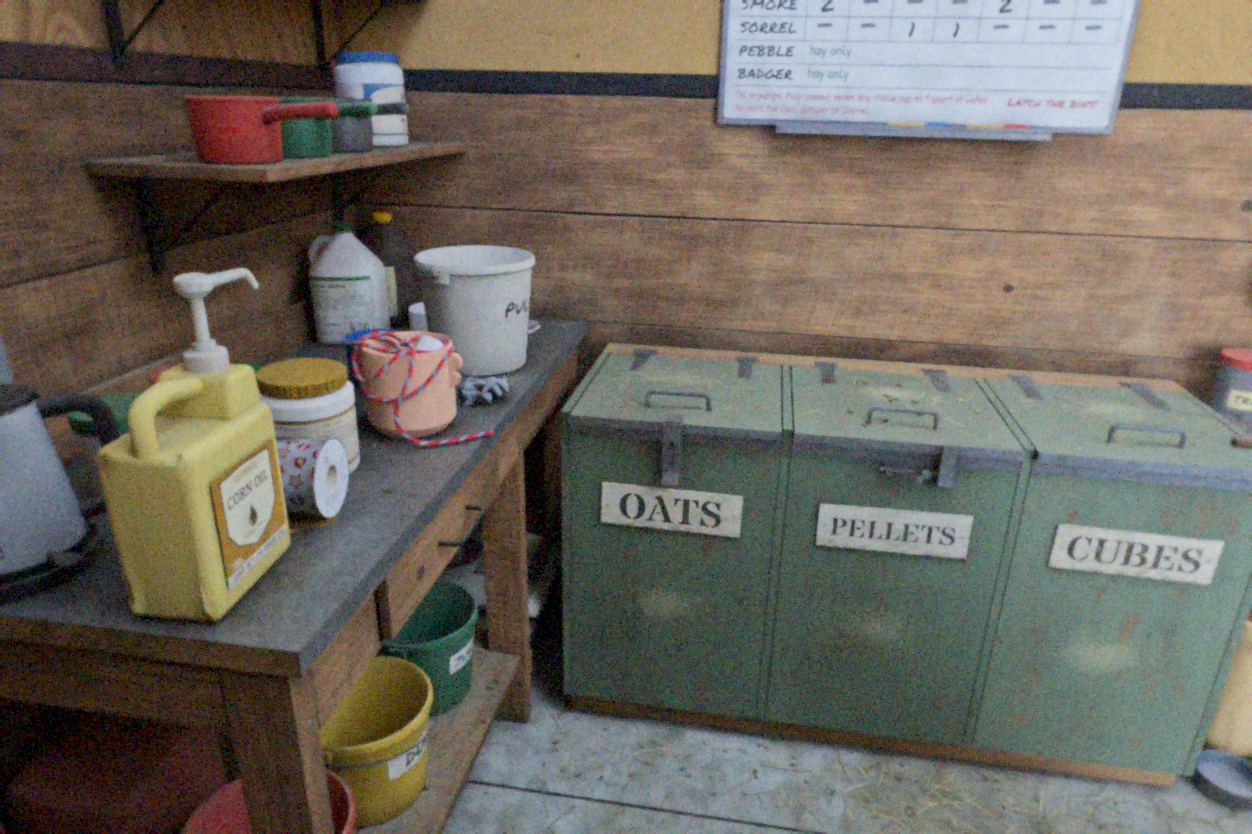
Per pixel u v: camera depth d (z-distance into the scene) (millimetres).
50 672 957
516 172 2083
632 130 2000
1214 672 1673
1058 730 1782
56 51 1241
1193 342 1963
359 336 1669
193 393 900
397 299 2046
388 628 1110
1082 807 1772
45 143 1238
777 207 2010
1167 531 1585
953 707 1804
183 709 943
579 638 1903
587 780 1813
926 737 1844
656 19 1904
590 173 2053
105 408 1000
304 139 1440
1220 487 1537
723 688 1887
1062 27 1764
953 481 1620
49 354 1277
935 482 1618
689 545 1768
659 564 1797
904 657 1780
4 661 963
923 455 1610
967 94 1839
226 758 1588
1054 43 1777
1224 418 1749
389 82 1763
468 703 1746
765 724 1951
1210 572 1594
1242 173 1823
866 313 2065
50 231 1259
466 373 1709
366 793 1407
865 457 1631
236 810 1287
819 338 2107
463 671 1716
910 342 2076
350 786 1394
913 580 1711
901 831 1704
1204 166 1830
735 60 1892
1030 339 2022
